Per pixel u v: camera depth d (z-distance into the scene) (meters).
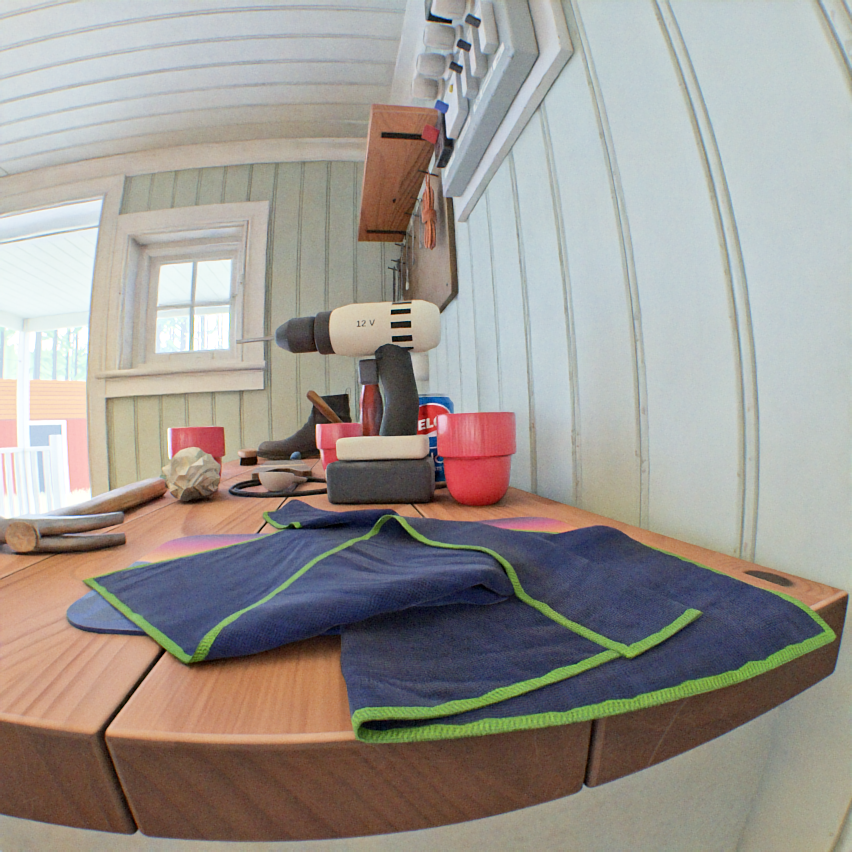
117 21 0.763
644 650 0.121
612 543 0.228
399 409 0.463
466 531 0.248
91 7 0.689
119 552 0.253
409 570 0.195
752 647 0.114
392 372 0.464
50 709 0.086
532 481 0.545
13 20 0.631
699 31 0.193
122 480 1.446
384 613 0.164
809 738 0.152
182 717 0.096
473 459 0.409
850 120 0.124
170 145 1.383
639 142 0.281
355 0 0.860
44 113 1.004
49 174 1.312
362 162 1.605
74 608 0.152
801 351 0.178
